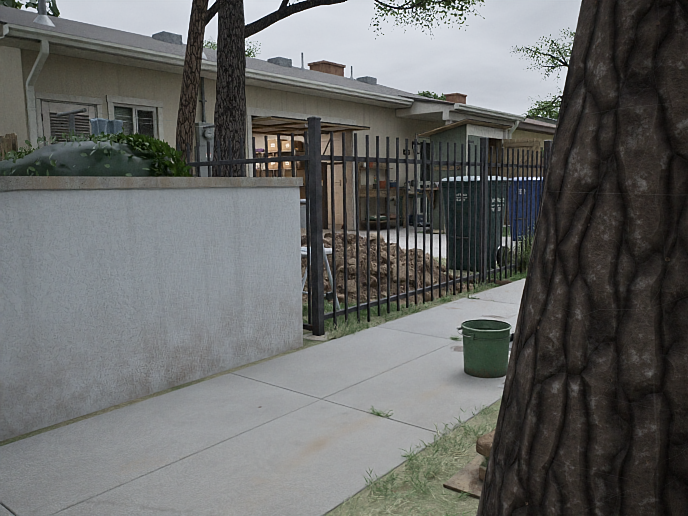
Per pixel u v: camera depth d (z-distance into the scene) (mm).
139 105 8389
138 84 8341
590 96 495
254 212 3119
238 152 5395
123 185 2519
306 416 2371
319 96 11232
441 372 2902
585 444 491
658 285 460
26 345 2267
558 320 509
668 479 467
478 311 4285
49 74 7397
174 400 2574
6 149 6105
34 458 2036
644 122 461
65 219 2352
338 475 1883
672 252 455
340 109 11749
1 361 2201
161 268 2705
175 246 2755
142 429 2268
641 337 466
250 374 2917
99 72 7893
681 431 462
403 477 1881
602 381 484
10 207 2191
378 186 4027
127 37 9482
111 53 7527
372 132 12604
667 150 453
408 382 2762
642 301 465
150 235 2650
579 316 495
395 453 2031
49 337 2332
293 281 3381
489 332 2765
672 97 450
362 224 12538
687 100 445
